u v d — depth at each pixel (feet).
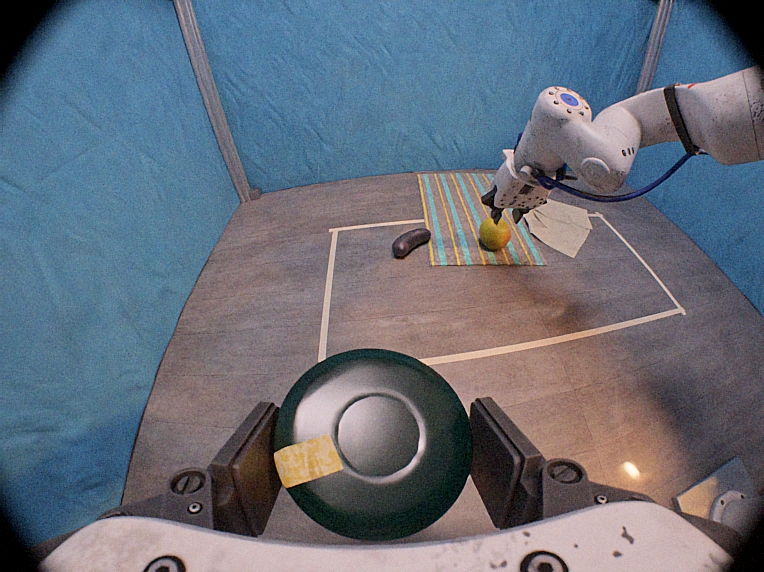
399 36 2.041
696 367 1.196
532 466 0.191
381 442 0.270
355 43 2.071
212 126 2.380
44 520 0.528
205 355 1.662
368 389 0.306
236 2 1.585
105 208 1.200
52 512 0.577
